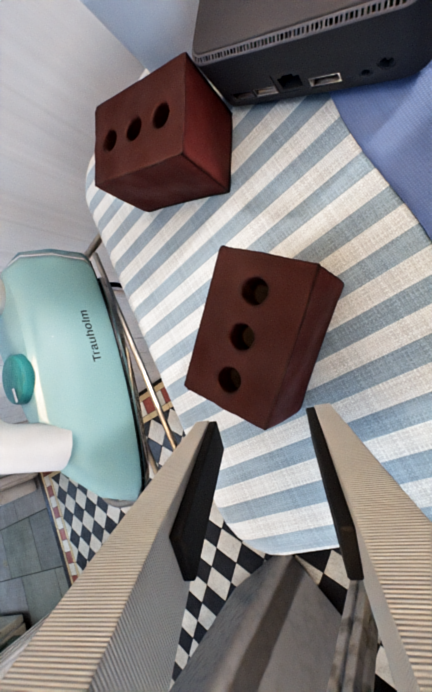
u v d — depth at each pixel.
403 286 0.142
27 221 0.342
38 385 0.229
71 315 0.251
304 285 0.119
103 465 0.239
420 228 0.137
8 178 0.291
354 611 0.524
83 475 0.232
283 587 0.966
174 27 0.168
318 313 0.133
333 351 0.161
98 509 1.781
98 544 1.796
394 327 0.145
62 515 2.019
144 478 0.264
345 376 0.158
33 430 0.213
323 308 0.137
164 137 0.156
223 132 0.181
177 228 0.219
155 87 0.159
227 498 0.204
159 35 0.168
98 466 0.237
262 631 0.829
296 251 0.170
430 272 0.136
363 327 0.152
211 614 1.329
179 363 0.223
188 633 1.412
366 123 0.147
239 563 1.235
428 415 0.139
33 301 0.240
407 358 0.142
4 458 0.194
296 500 0.176
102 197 0.266
